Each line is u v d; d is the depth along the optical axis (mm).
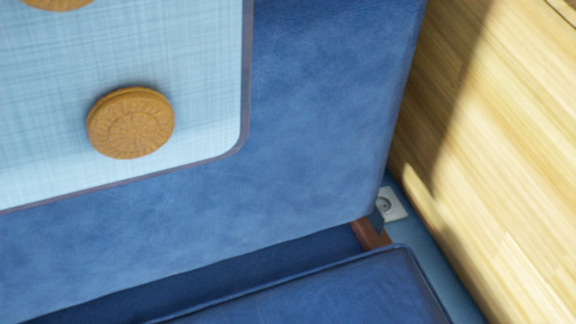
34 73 335
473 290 1247
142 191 904
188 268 1061
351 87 905
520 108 1004
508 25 987
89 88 353
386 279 1124
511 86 1011
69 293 991
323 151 983
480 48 1059
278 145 934
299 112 899
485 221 1157
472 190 1171
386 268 1138
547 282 1045
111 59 345
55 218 877
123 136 365
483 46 1051
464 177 1184
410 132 1323
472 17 1060
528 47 959
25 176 378
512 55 994
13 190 382
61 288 974
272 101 863
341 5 816
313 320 1068
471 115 1121
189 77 372
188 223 979
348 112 939
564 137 935
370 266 1137
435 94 1208
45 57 331
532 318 1103
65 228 897
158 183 902
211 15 349
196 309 1081
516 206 1068
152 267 1020
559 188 969
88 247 937
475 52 1073
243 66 382
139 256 989
